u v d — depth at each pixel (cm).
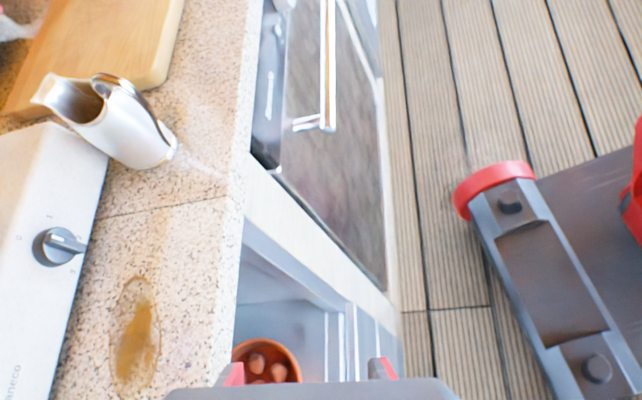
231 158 41.8
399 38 164.2
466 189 109.0
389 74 156.3
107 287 40.3
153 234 41.1
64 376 37.8
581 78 130.3
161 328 36.4
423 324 116.4
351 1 117.0
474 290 115.6
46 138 41.1
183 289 37.3
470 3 157.1
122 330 37.6
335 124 62.4
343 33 105.2
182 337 35.3
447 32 155.4
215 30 51.2
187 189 42.0
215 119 44.8
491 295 116.0
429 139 139.4
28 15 70.7
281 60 62.9
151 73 48.8
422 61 153.8
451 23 156.3
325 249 71.6
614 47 130.8
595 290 90.0
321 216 69.6
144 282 39.1
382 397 14.3
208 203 40.3
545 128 127.5
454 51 150.6
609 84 126.3
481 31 150.2
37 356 36.1
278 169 57.3
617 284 89.8
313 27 82.2
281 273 56.0
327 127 62.0
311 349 72.0
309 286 62.1
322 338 72.1
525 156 126.0
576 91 129.1
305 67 74.0
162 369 34.7
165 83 50.3
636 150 67.6
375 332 83.5
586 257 93.9
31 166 39.7
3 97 62.2
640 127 65.0
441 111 142.4
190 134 45.2
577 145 122.2
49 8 64.1
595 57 131.6
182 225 40.3
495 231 99.6
